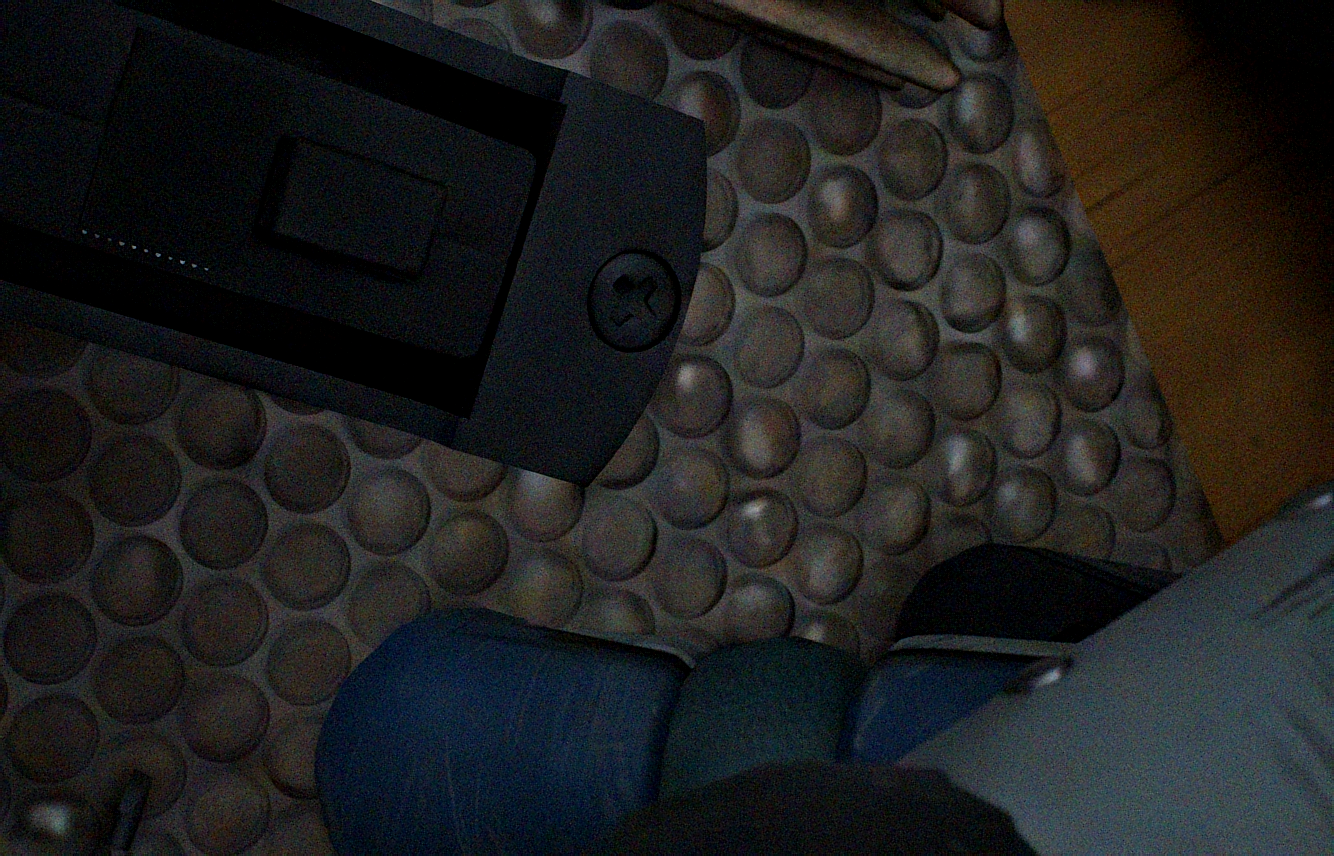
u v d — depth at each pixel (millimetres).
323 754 107
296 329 184
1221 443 308
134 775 247
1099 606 254
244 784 259
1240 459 310
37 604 246
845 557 286
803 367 279
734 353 275
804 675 101
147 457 248
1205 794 61
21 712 247
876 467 286
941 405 288
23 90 154
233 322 182
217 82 158
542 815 101
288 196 159
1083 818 60
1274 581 66
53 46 154
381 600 262
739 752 99
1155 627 67
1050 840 60
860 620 289
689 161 175
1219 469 308
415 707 104
